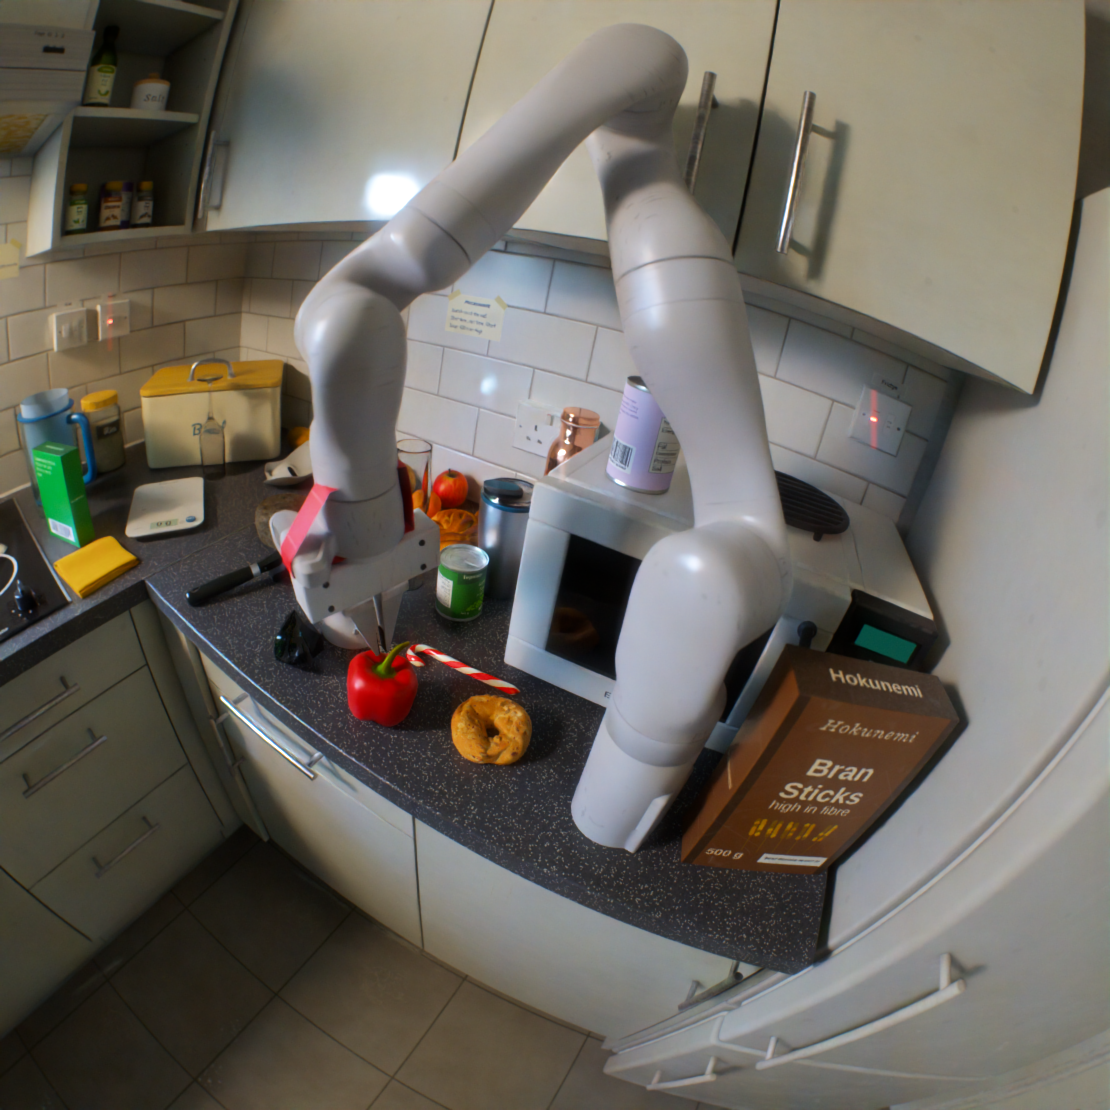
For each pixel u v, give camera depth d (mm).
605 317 824
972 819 271
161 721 757
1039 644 277
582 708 632
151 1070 440
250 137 596
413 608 738
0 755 414
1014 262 303
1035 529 328
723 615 315
